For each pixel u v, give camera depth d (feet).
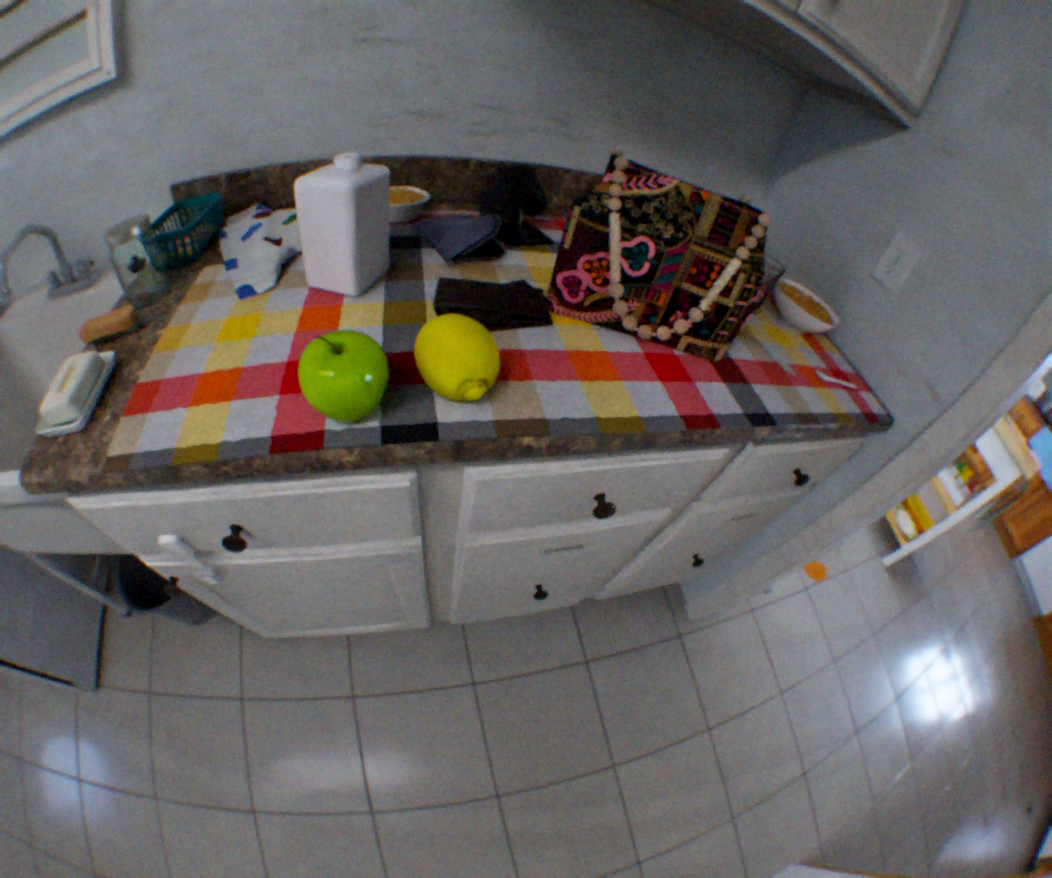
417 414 1.216
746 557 3.283
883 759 3.050
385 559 1.833
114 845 1.418
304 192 1.155
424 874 2.226
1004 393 1.107
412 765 2.834
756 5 0.784
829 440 1.890
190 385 1.132
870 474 2.072
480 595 2.632
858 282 1.950
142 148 1.333
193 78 1.147
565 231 1.446
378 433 1.150
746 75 1.697
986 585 5.079
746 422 1.476
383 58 1.465
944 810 2.372
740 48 1.524
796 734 3.316
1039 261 0.743
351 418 1.086
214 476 1.053
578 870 2.400
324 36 1.250
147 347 1.215
